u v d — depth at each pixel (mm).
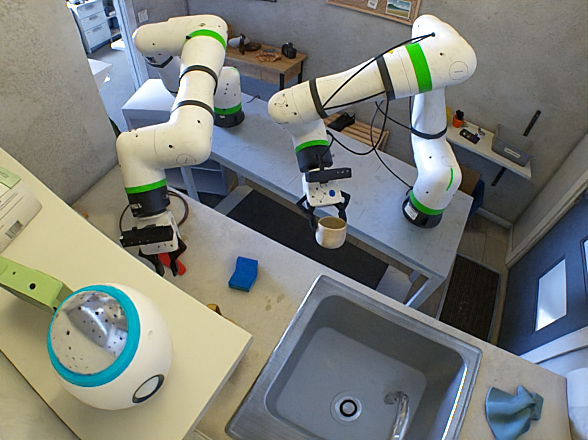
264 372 777
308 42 2086
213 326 322
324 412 928
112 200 1108
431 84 658
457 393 749
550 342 1134
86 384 192
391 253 1034
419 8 1549
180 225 1056
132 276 351
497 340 1699
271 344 829
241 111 1364
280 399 950
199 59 722
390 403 545
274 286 939
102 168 1166
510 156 1662
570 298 1157
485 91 1692
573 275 1204
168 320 322
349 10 1771
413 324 876
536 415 673
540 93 1491
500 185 2080
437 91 869
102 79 1109
